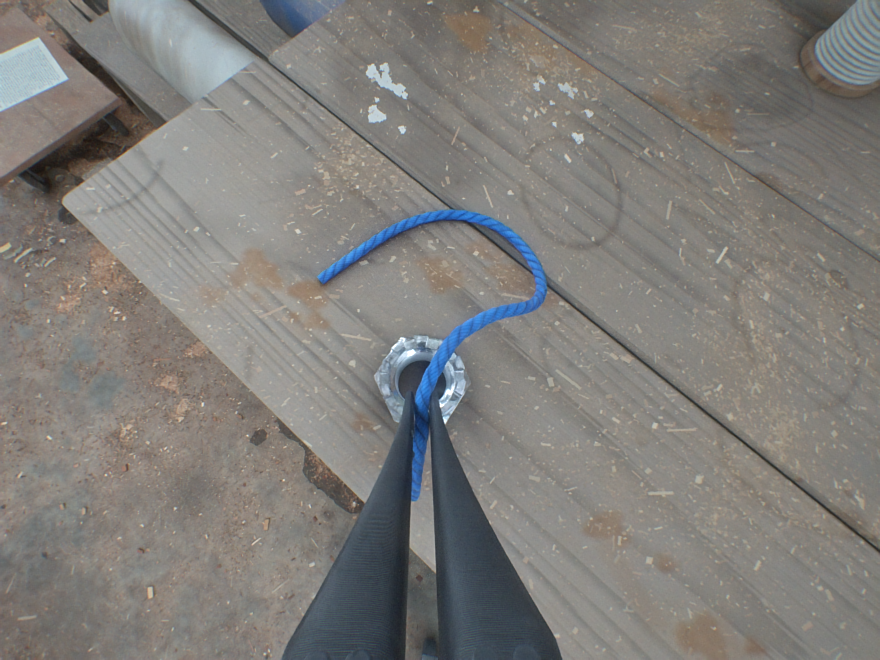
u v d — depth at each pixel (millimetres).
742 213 260
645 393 223
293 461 1006
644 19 304
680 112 281
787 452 218
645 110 280
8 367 1036
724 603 196
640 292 241
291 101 267
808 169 272
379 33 288
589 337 231
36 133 1087
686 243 252
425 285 235
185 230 237
